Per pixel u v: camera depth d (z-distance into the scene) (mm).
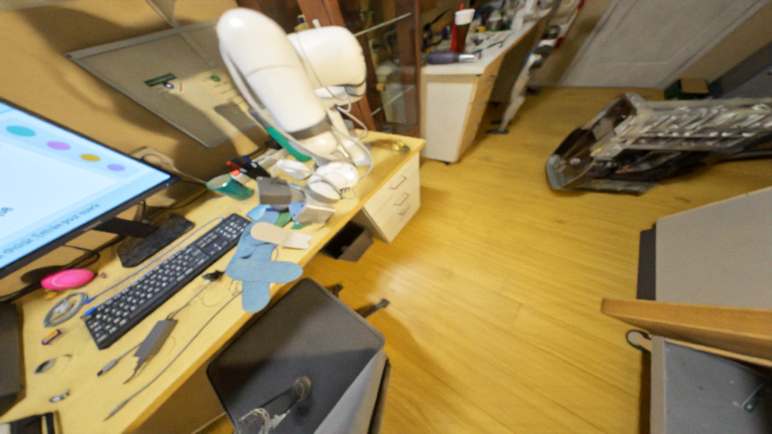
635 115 705
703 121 696
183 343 363
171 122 571
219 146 705
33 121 336
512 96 1411
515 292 921
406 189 854
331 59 263
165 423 508
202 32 533
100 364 362
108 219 468
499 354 787
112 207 463
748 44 1415
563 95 2015
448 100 1042
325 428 335
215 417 575
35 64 389
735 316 482
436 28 1337
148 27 468
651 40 1594
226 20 179
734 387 559
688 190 1116
